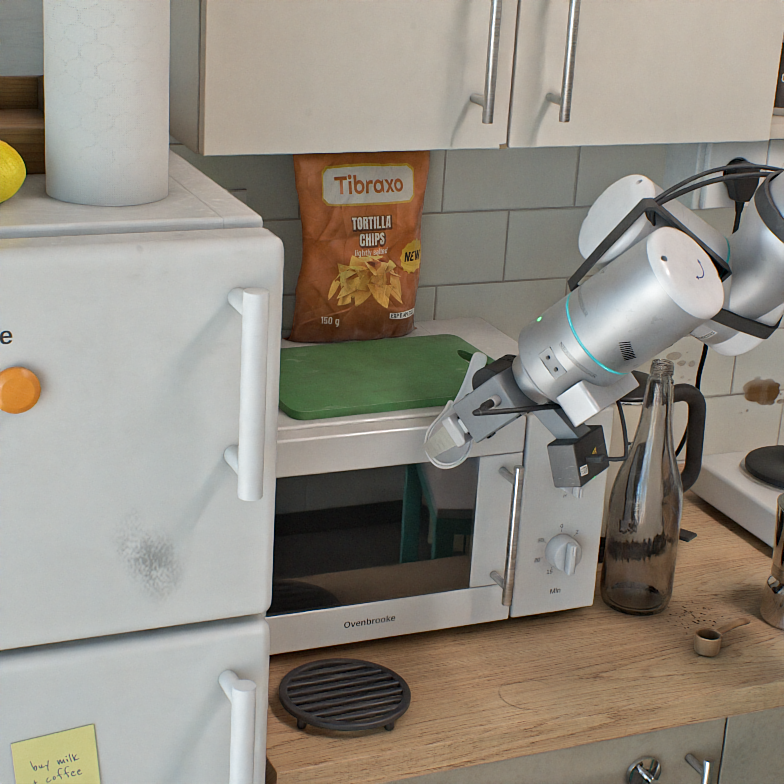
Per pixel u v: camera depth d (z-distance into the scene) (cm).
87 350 135.1
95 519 140.6
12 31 185.7
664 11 181.2
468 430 165.2
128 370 137.2
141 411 138.9
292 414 175.5
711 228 162.8
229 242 137.4
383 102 171.6
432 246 215.4
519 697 175.7
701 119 187.9
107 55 139.8
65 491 138.6
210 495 144.2
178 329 137.7
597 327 154.3
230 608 148.9
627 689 178.7
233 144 166.6
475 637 188.0
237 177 201.4
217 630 149.8
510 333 224.7
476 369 174.1
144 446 140.1
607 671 182.3
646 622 194.0
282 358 191.2
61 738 146.4
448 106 174.7
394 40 169.8
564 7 176.2
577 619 193.7
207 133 165.2
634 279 151.1
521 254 221.1
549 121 180.2
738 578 206.9
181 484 142.7
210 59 162.7
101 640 146.4
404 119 173.2
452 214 214.9
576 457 161.8
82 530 140.5
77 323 134.0
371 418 177.3
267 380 142.6
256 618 152.1
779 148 198.5
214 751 153.5
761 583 205.9
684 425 242.1
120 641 146.6
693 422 215.5
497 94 176.6
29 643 142.3
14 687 142.9
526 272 222.4
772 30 187.7
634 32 180.6
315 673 174.6
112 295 134.4
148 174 145.2
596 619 194.0
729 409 244.4
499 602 188.3
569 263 224.6
